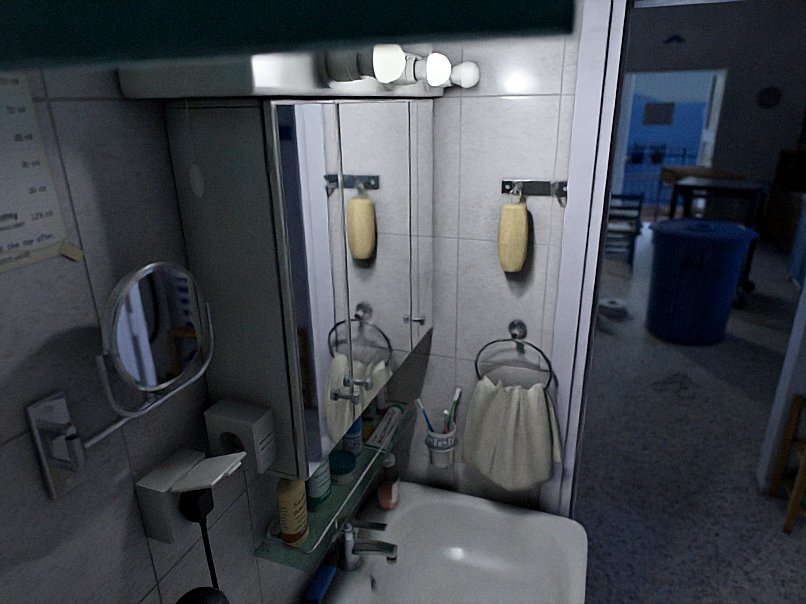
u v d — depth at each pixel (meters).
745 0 6.815
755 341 4.248
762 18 6.816
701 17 7.024
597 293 1.218
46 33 0.236
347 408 0.871
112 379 0.619
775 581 2.149
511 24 0.172
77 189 0.553
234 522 0.876
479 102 1.123
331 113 0.718
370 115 0.834
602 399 3.470
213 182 0.654
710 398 3.458
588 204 1.107
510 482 1.282
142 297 0.555
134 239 0.627
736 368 3.833
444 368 1.362
